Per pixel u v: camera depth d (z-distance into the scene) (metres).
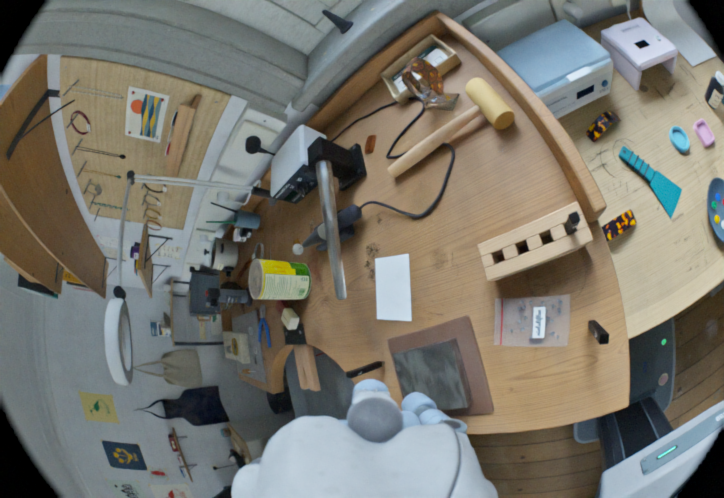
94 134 0.249
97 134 0.256
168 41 0.195
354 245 0.371
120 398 0.874
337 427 0.062
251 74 0.334
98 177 0.359
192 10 0.203
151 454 0.794
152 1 0.128
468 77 0.260
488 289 0.223
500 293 0.213
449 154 0.275
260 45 0.317
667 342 0.253
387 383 0.290
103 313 1.066
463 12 0.262
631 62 0.122
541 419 0.148
